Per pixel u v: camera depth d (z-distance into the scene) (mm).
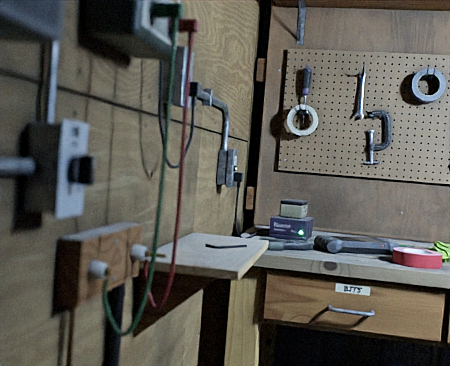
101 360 984
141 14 792
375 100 2176
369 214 2211
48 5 512
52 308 792
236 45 1909
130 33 788
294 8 2250
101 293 860
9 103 649
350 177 2222
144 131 1098
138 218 1107
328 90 2209
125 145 1008
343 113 2200
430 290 1537
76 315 870
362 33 2202
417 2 2063
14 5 460
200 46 1452
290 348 2474
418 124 2148
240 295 1657
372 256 1712
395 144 2165
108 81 911
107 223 958
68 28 768
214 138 1704
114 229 911
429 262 1564
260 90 2476
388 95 2167
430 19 2153
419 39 2162
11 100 652
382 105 2172
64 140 678
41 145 681
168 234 1317
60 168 674
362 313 1533
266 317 1624
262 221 2292
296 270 1585
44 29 508
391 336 1582
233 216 2135
